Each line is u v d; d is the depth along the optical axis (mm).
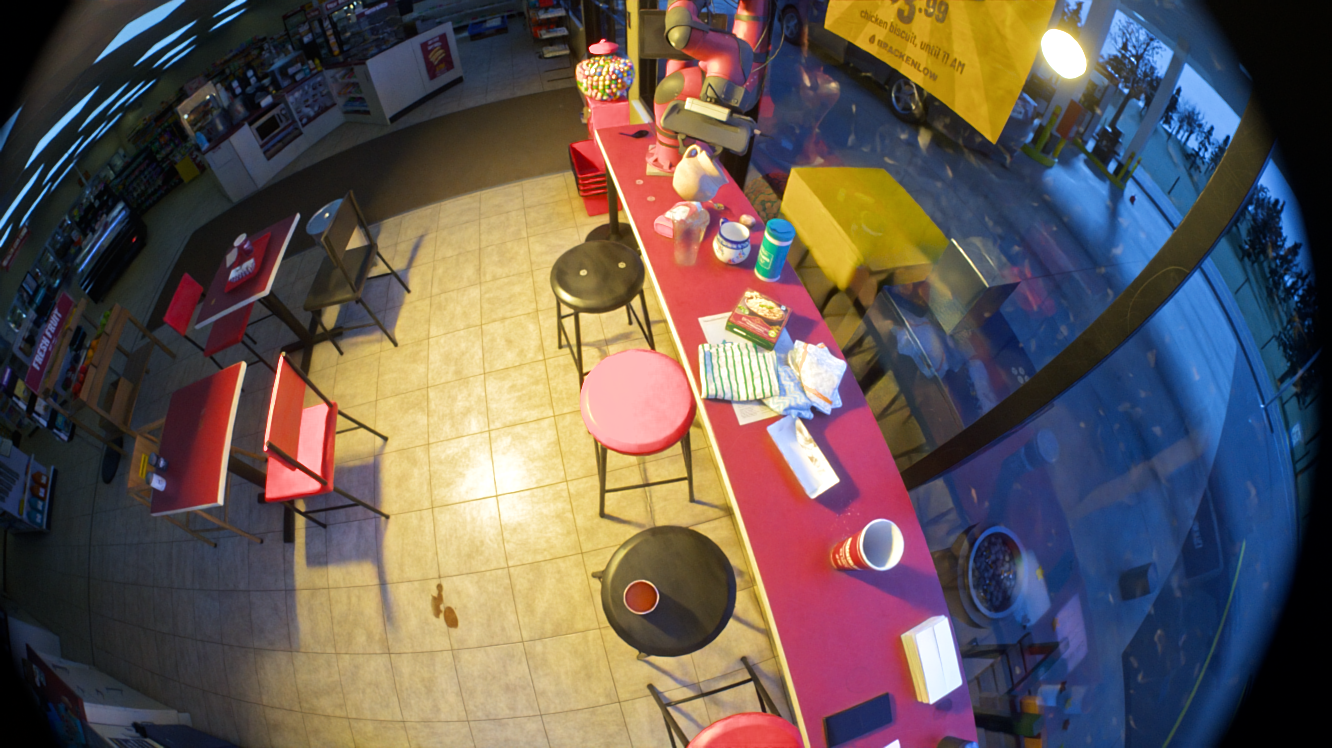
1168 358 2110
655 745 1235
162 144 3533
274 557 1526
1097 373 2016
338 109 3755
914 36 498
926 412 930
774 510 810
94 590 1055
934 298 945
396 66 3248
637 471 1799
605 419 1198
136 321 1688
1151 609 1059
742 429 898
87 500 1424
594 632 1470
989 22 333
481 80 4087
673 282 1102
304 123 3484
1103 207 3555
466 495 1741
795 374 942
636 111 2225
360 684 1282
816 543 772
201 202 3587
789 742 755
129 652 950
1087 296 2434
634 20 1810
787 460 824
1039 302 2340
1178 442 1633
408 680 1322
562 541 1651
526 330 2166
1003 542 974
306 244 2663
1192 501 1326
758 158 2993
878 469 843
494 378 2028
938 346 909
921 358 915
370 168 3159
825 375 898
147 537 1430
